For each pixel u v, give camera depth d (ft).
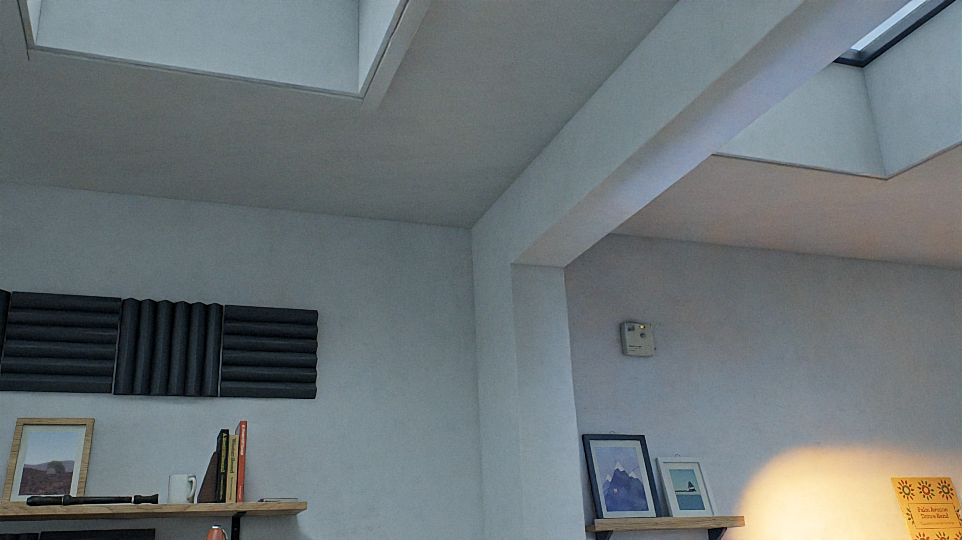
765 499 10.927
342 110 7.909
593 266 11.167
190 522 8.525
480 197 9.851
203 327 9.119
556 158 8.496
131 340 8.798
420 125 8.233
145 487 8.486
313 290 9.741
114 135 8.155
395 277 10.144
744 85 6.173
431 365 9.943
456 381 9.986
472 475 9.686
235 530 8.622
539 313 9.361
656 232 11.436
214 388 8.934
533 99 7.878
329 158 8.785
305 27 7.648
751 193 10.104
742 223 11.148
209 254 9.461
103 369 8.608
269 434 9.061
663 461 10.509
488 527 9.416
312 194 9.573
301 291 9.688
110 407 8.611
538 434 8.893
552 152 8.597
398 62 7.138
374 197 9.721
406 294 10.122
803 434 11.461
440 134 8.417
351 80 7.636
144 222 9.327
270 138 8.341
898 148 9.513
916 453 12.027
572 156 8.159
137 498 7.908
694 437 10.860
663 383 10.959
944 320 13.057
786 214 10.845
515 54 7.187
